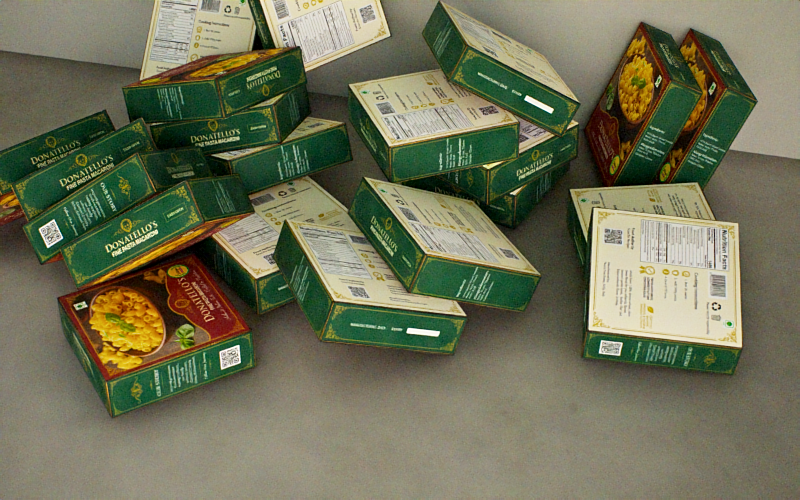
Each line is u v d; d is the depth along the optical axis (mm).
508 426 1090
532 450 1066
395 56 1515
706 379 1135
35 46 1655
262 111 1295
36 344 1184
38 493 1031
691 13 1388
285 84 1340
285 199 1298
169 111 1307
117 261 1129
